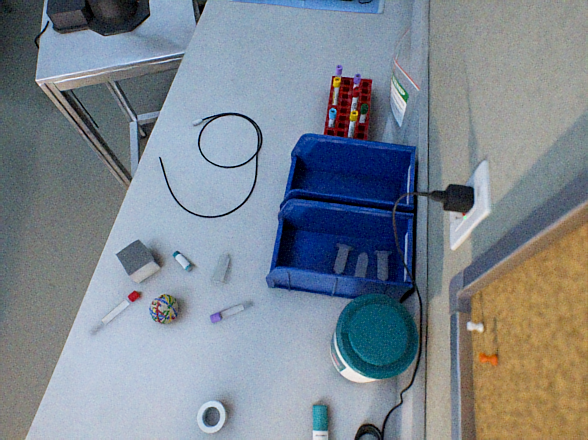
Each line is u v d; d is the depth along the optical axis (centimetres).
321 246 74.7
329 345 66.8
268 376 64.9
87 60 108.5
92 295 72.2
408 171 72.4
